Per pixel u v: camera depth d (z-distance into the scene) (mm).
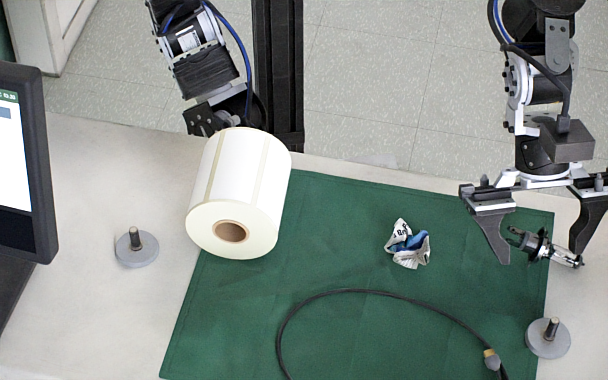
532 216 1248
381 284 1189
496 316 1163
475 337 1147
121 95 2763
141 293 1182
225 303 1173
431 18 2946
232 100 1517
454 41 2890
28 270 1184
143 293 1182
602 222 1243
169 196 1266
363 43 2883
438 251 1217
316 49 2868
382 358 1131
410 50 2867
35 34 2704
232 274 1197
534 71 1079
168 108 2735
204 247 1200
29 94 946
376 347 1140
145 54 2856
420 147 2656
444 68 2826
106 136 1323
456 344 1141
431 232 1233
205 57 1485
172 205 1257
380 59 2845
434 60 2844
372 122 2707
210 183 1160
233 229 1194
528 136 1120
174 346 1139
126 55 2854
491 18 1138
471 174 2604
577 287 1187
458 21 2939
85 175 1285
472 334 1149
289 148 1614
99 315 1163
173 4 1413
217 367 1124
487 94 2769
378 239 1227
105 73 2813
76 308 1169
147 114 2722
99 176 1284
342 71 2817
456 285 1188
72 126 1334
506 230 1235
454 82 2795
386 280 1192
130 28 2919
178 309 1169
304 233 1232
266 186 1164
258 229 1163
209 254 1213
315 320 1160
